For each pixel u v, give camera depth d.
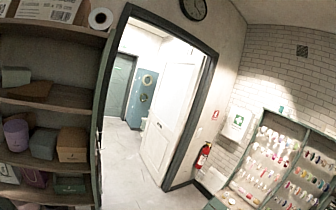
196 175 2.033
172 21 0.886
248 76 1.514
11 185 0.254
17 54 0.341
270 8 0.878
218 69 1.377
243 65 1.583
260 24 1.297
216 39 1.208
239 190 1.196
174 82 1.828
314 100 0.748
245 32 1.489
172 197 1.634
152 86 3.402
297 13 0.648
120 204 1.251
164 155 1.772
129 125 3.517
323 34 0.535
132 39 3.215
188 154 1.619
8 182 0.246
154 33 3.477
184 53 2.659
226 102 1.709
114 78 3.575
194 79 1.445
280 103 1.120
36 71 0.463
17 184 0.298
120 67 3.576
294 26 0.866
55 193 0.456
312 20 0.550
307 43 0.763
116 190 1.457
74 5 0.270
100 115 0.831
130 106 3.617
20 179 0.344
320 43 0.604
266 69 1.287
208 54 1.269
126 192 1.488
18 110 0.431
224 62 1.401
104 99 0.814
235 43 1.419
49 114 0.585
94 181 0.500
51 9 0.227
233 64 1.525
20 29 0.214
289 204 0.649
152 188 1.725
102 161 1.923
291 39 0.947
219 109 1.658
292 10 0.667
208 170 1.749
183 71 1.678
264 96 1.306
